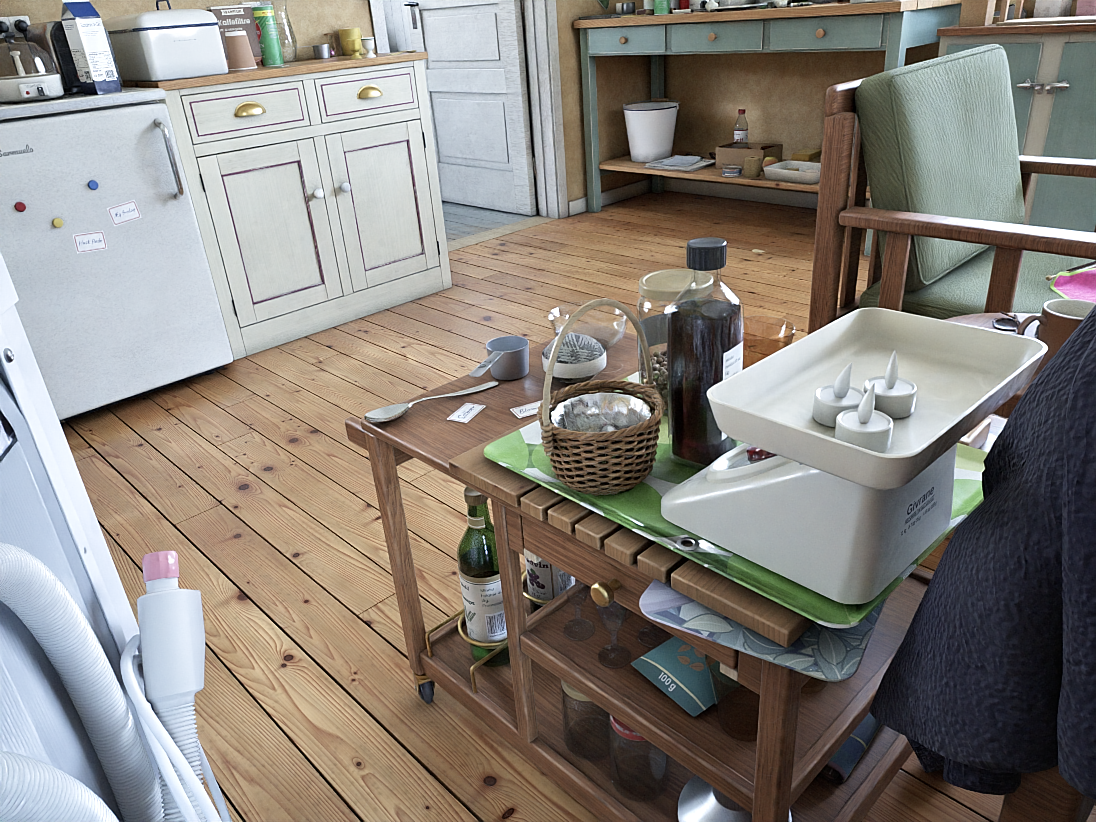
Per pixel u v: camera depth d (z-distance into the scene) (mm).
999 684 504
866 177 1729
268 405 2355
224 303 2617
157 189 2243
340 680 1352
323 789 1162
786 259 3252
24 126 1992
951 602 541
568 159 4074
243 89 2470
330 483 1932
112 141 2133
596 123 4028
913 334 709
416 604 1184
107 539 1784
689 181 4420
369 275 2961
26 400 464
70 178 2091
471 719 1257
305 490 1911
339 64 2645
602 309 2882
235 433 2207
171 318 2367
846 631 643
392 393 2368
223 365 2607
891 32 2858
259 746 1240
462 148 4418
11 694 401
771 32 3163
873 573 606
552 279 3237
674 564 699
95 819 337
